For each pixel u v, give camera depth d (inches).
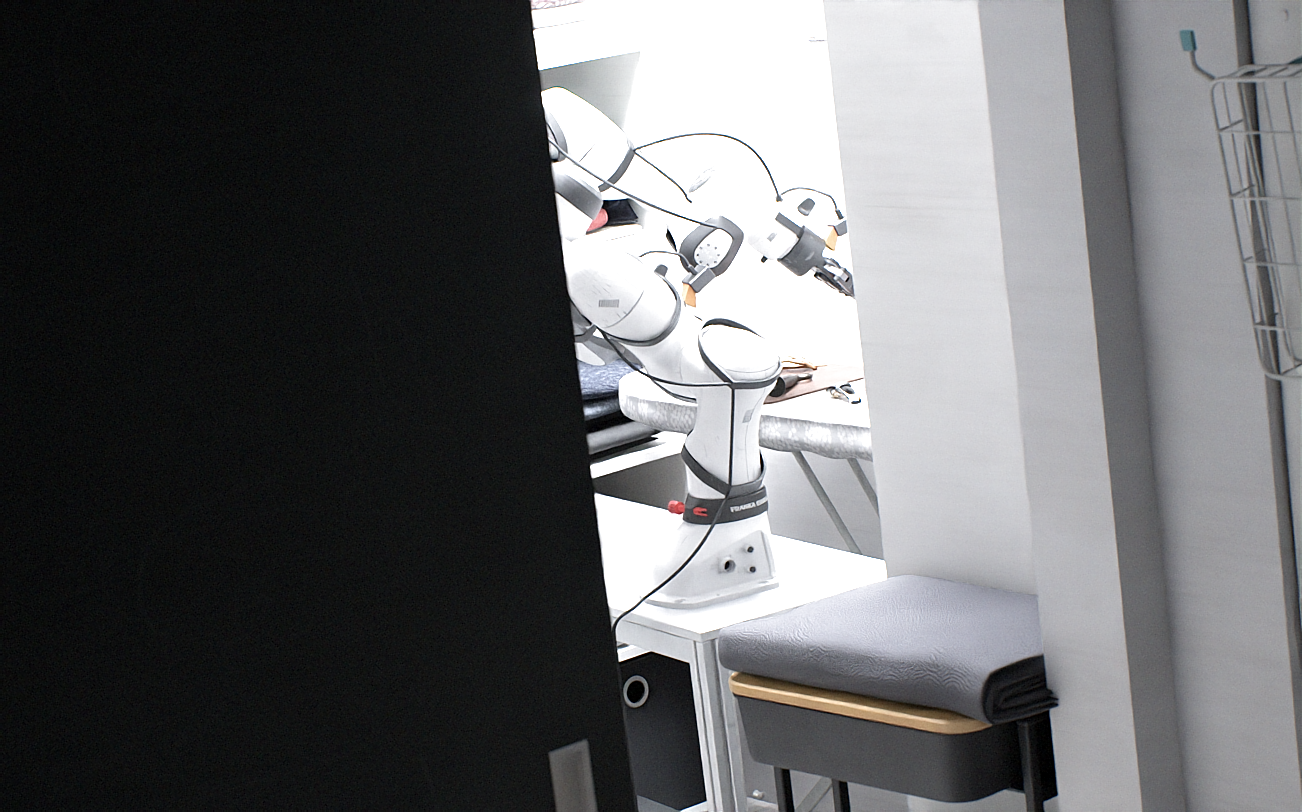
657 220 229.38
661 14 229.99
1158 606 151.38
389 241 119.61
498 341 123.06
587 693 127.11
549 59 221.67
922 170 166.72
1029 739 156.28
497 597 124.00
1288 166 141.01
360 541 119.87
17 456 110.82
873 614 165.32
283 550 117.81
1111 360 148.08
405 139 119.69
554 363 124.81
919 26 164.53
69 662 112.70
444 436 121.86
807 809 223.04
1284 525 145.37
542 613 125.41
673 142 232.13
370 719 120.79
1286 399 144.07
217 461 115.78
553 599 125.69
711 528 183.50
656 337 181.34
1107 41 146.25
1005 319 164.30
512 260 123.17
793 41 219.42
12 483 110.78
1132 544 149.94
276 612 117.84
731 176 203.67
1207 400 146.77
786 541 196.53
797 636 162.92
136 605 114.18
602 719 127.69
